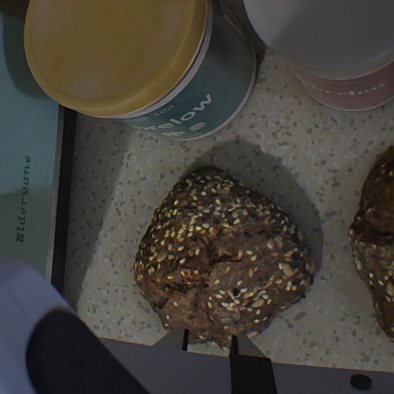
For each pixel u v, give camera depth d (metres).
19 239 0.332
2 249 0.318
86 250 0.381
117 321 0.352
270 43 0.225
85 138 0.408
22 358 0.054
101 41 0.269
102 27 0.271
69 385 0.055
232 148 0.342
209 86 0.287
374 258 0.255
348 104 0.281
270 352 0.291
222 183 0.314
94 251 0.378
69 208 0.390
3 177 0.325
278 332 0.292
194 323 0.297
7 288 0.062
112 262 0.367
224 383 0.122
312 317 0.284
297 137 0.319
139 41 0.256
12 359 0.052
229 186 0.310
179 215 0.310
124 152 0.386
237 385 0.119
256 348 0.177
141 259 0.325
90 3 0.280
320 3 0.216
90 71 0.268
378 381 0.120
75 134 0.414
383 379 0.121
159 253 0.309
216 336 0.297
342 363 0.267
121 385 0.064
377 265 0.255
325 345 0.275
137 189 0.372
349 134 0.302
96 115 0.274
